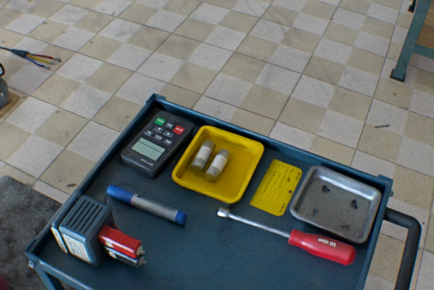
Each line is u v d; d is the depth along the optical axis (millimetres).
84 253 613
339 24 2137
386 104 1770
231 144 804
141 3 2187
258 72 1861
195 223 699
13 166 1485
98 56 1895
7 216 1343
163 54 1916
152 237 679
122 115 1666
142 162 744
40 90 1743
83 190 721
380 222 677
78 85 1769
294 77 1851
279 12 2178
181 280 635
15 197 1392
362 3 2288
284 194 741
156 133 788
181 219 684
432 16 1884
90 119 1647
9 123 1617
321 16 2175
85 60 1875
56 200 1395
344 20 2164
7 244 1279
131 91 1755
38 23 2056
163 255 660
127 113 1674
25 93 1729
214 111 1699
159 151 761
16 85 1759
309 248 657
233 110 1706
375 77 1880
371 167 1549
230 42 1992
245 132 798
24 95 1721
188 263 653
